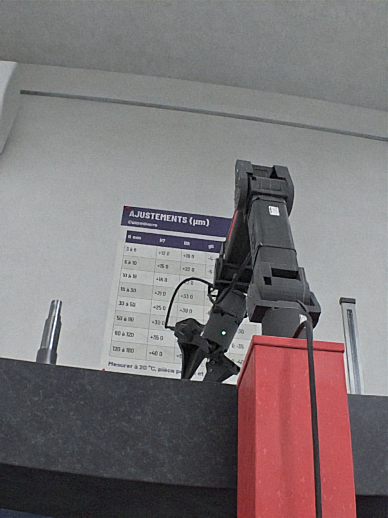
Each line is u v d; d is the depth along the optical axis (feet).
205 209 6.860
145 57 8.026
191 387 2.853
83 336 5.684
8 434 2.580
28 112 7.475
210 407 2.804
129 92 7.955
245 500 2.162
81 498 2.739
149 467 2.588
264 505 1.992
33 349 5.524
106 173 6.996
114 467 2.565
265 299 2.707
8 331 5.597
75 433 2.634
